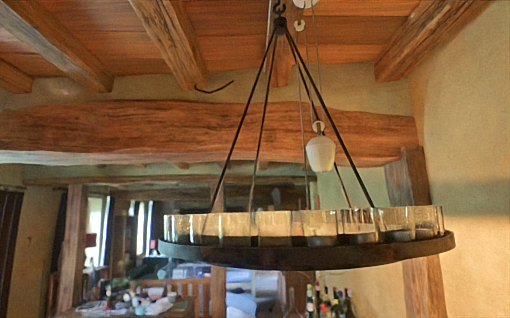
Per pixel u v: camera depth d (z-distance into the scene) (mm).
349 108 1327
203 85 1386
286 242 445
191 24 1084
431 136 1153
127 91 1482
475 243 942
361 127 1300
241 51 1274
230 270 5761
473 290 960
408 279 1251
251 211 7855
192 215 8206
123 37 1176
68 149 1444
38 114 1526
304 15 1051
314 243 391
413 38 1011
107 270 3894
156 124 1395
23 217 3401
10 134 1532
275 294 5375
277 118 1357
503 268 838
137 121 1403
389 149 1255
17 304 3270
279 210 4128
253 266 456
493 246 871
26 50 1307
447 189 1070
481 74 890
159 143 1376
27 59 1385
